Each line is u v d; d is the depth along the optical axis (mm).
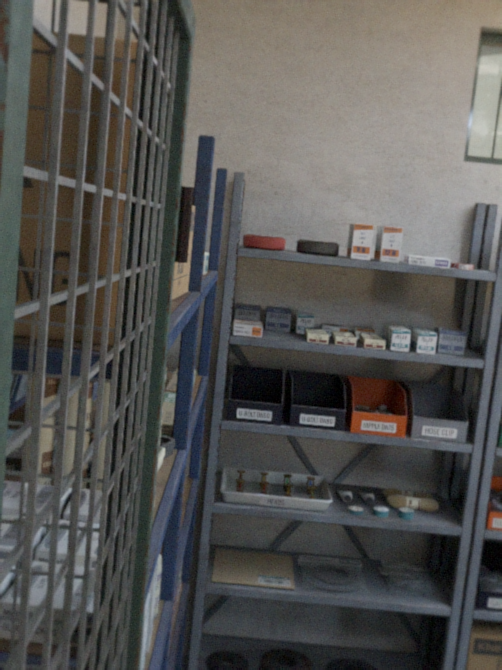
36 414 333
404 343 2873
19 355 873
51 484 1434
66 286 916
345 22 3113
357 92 3145
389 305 3247
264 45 3124
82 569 1060
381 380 3176
